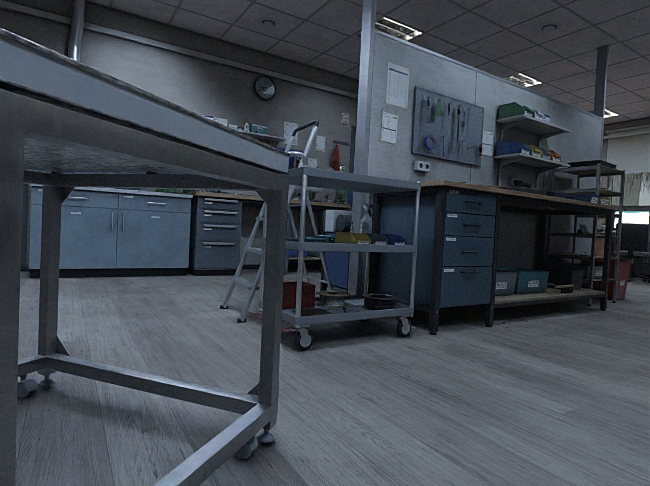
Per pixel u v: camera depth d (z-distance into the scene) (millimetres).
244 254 2880
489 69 5529
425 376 1718
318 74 5810
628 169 7454
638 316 3361
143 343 1967
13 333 464
